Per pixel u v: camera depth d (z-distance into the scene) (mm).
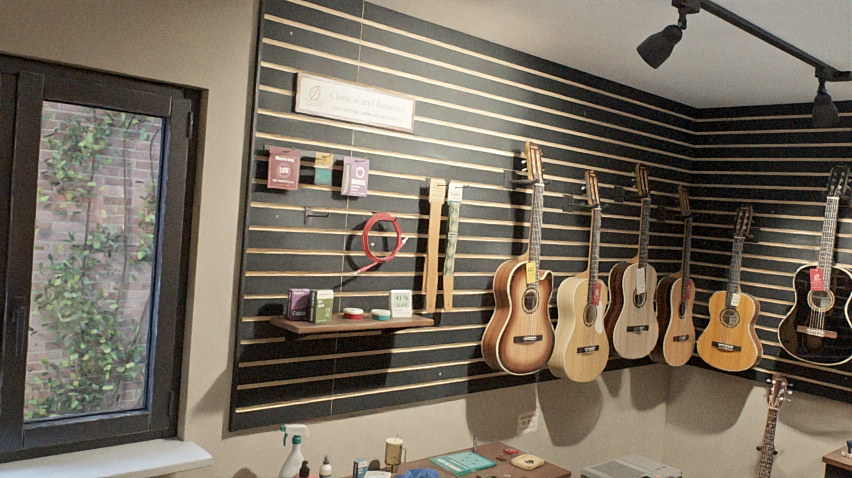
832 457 3164
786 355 3680
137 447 2128
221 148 2205
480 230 2983
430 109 2738
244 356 2301
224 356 2274
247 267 2280
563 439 3543
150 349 2182
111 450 2087
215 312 2240
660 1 2223
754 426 3810
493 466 2856
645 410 4047
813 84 3218
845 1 2079
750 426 3826
